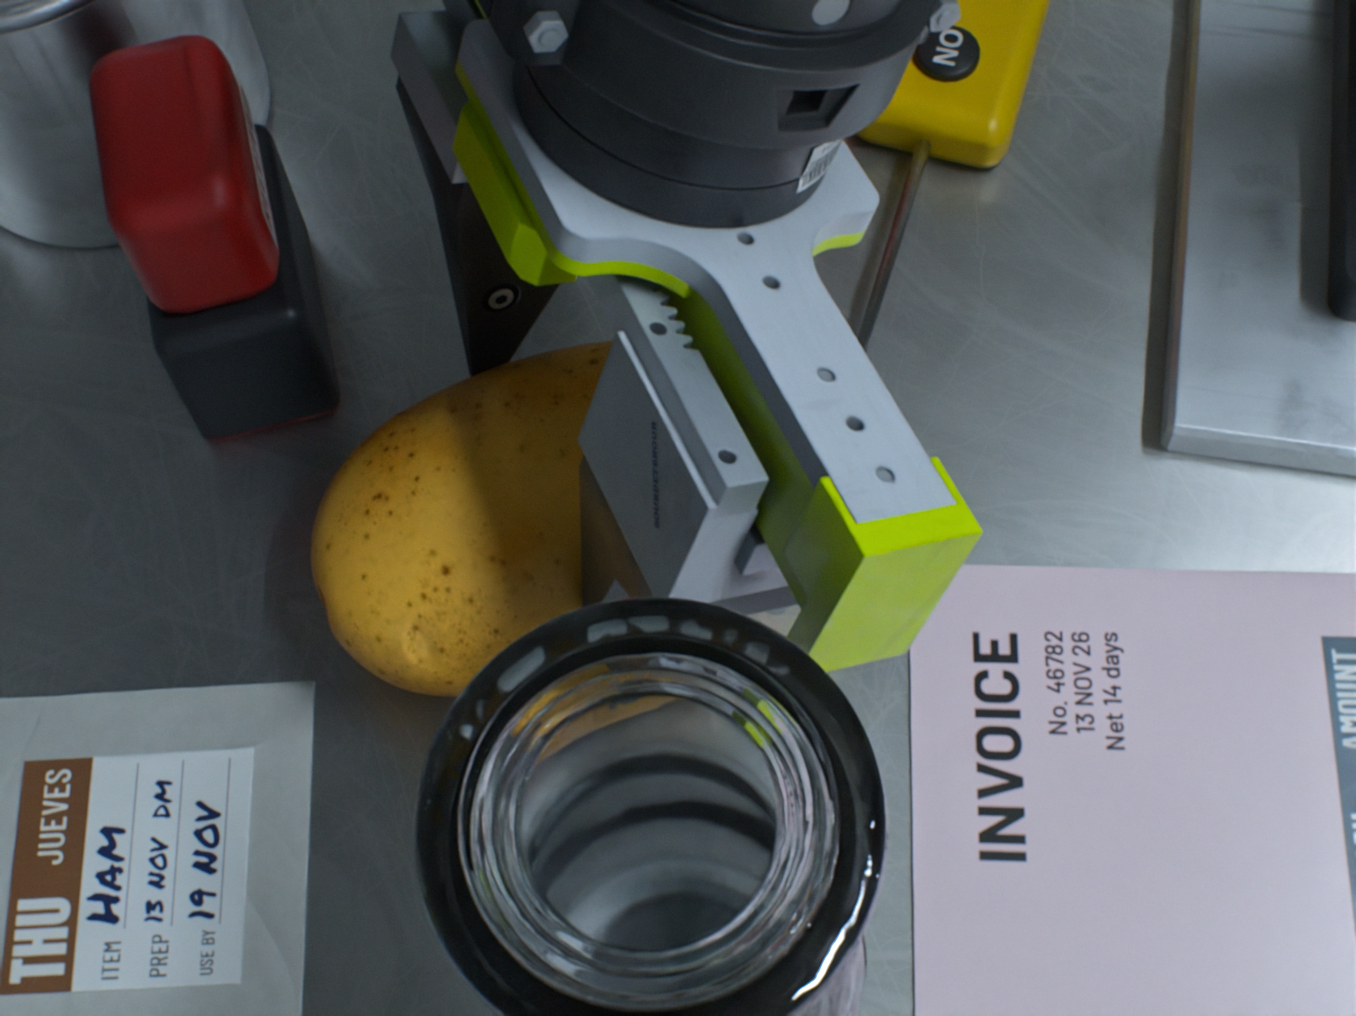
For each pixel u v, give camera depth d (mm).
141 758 407
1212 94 463
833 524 276
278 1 502
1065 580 418
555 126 301
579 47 281
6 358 456
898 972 383
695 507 293
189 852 397
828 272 458
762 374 291
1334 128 454
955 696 407
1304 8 474
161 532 433
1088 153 470
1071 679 408
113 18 406
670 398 298
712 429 293
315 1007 384
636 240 299
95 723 412
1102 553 422
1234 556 420
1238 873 388
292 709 411
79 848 398
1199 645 410
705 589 309
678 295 311
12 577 429
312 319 417
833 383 291
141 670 418
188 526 433
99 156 381
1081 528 425
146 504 436
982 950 383
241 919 390
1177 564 420
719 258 302
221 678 416
